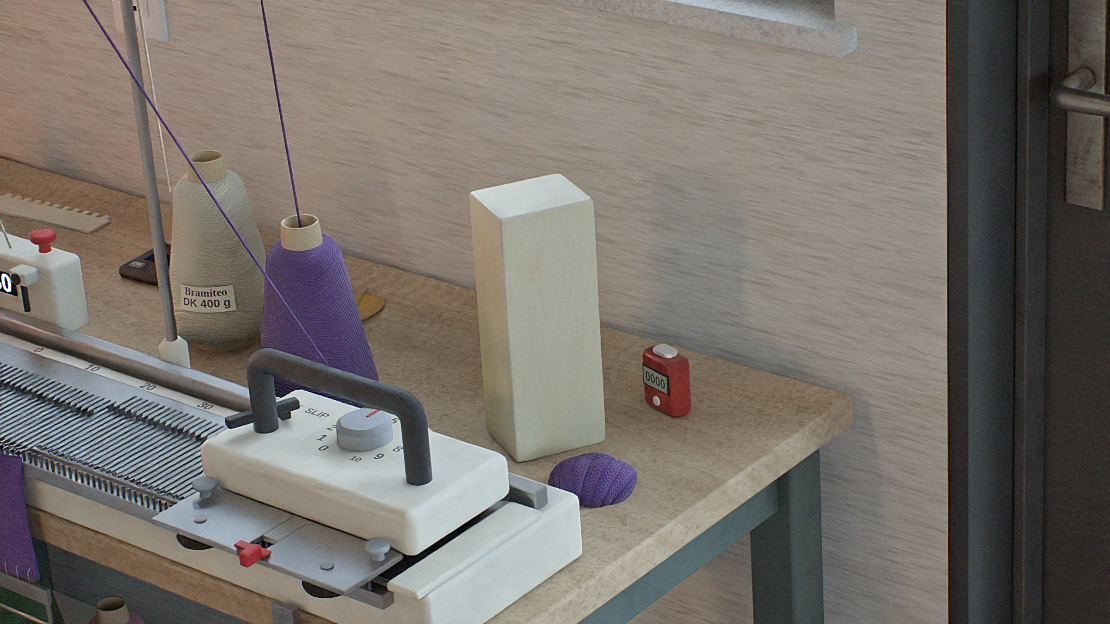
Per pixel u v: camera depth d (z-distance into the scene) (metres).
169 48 2.666
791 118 2.216
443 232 2.520
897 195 2.178
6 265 2.327
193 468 2.086
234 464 2.010
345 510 1.949
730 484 2.135
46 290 2.304
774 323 2.309
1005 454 2.282
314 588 1.907
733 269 2.315
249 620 2.039
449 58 2.432
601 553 2.047
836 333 2.270
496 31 2.385
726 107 2.254
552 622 1.984
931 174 2.149
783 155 2.235
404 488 1.945
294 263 2.205
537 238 2.113
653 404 2.248
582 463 2.125
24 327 2.316
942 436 2.240
